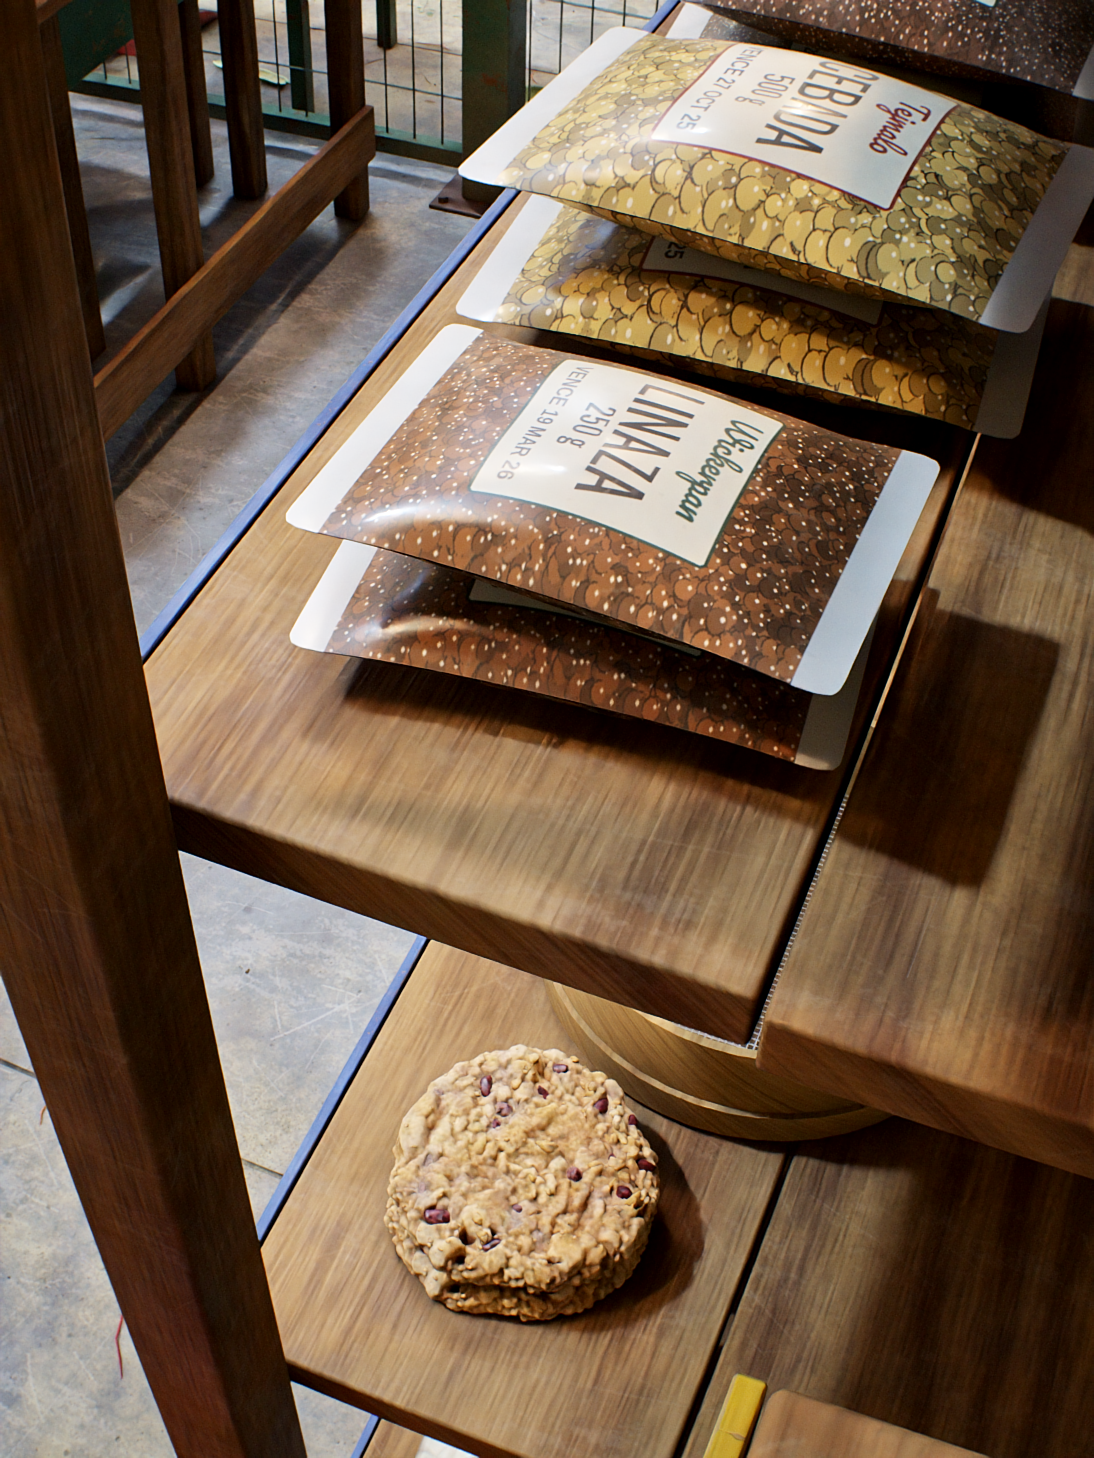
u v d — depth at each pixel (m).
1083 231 0.678
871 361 0.558
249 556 0.537
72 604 0.382
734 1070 0.760
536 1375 0.717
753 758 0.486
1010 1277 0.749
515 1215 0.730
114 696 0.413
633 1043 0.782
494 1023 0.834
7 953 0.465
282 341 2.638
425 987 0.847
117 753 0.422
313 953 1.893
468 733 0.490
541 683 0.475
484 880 0.456
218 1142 0.559
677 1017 0.451
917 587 0.546
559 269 0.587
